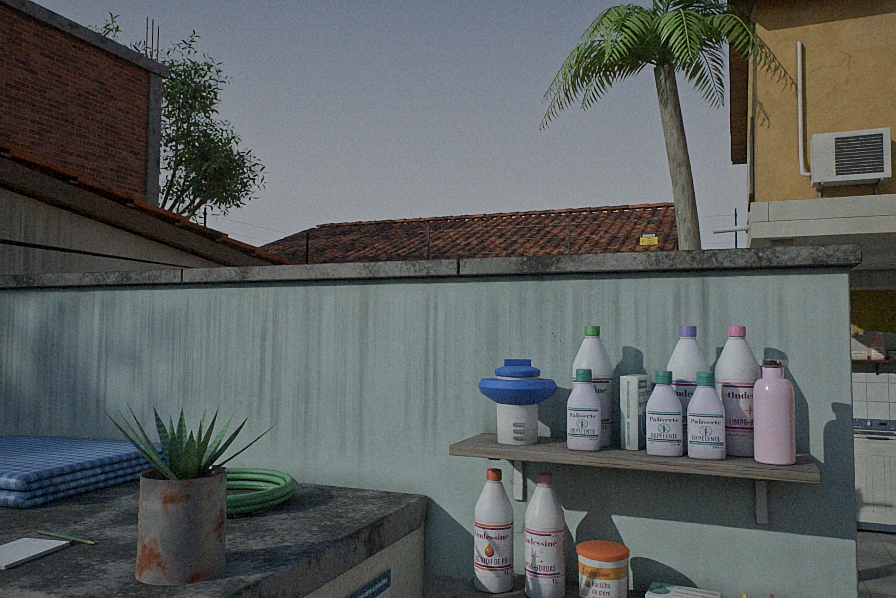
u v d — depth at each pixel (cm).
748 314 150.0
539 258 164.7
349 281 186.7
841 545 141.4
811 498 143.7
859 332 650.7
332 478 185.4
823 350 144.4
